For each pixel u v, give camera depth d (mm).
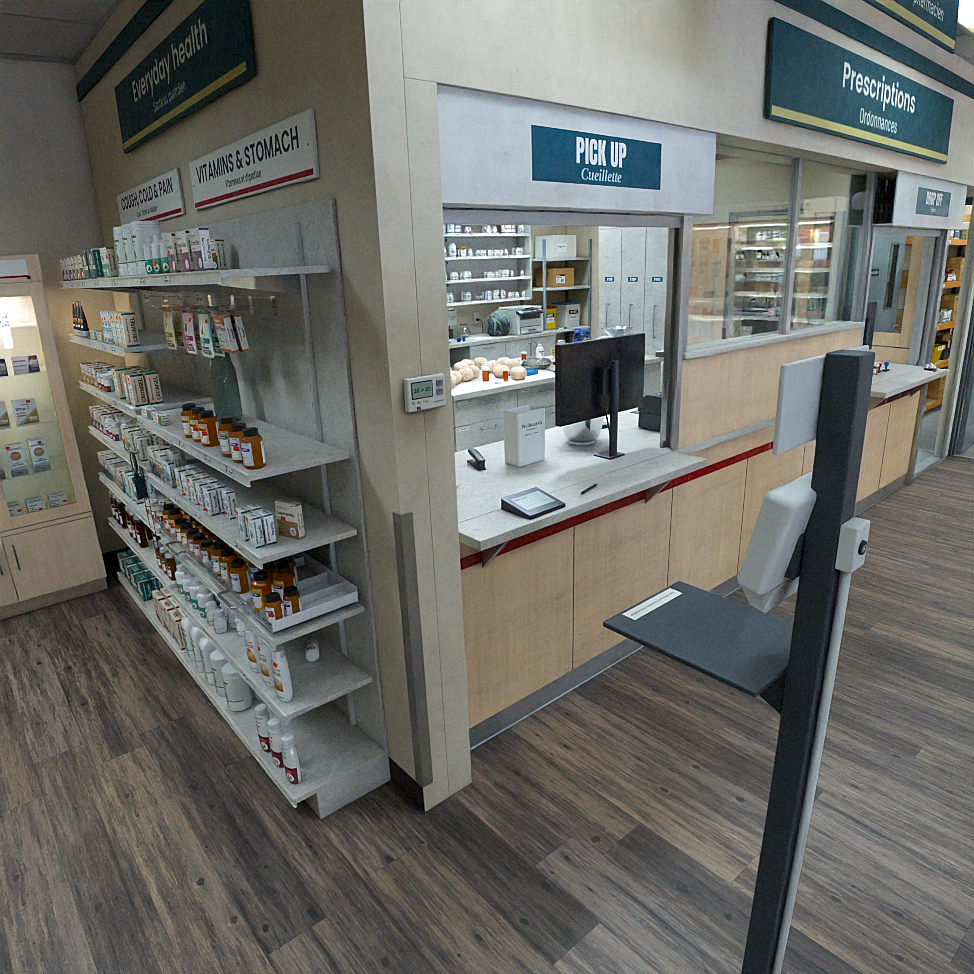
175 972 1691
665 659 3015
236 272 1647
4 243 3457
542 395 4833
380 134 1595
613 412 2774
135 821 2192
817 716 1076
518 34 1784
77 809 2244
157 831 2151
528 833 2112
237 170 2157
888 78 3190
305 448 2022
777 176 6382
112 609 3635
